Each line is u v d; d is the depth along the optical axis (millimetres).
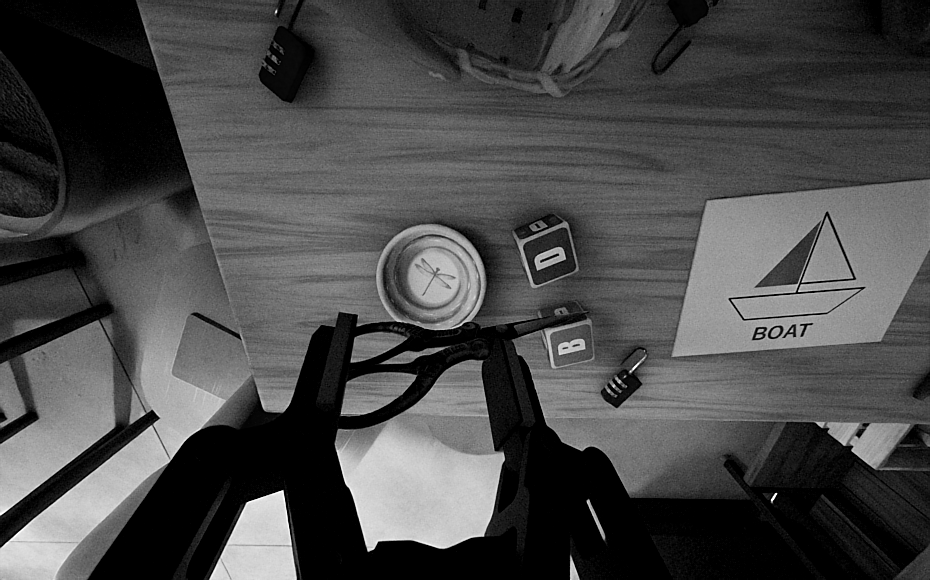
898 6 189
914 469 719
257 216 268
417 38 63
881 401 346
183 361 583
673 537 1056
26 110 431
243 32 217
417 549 72
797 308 299
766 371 331
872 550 911
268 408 353
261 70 215
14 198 479
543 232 233
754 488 995
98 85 472
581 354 275
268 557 1371
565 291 295
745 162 249
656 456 1113
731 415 355
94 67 480
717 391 342
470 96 232
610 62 223
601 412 354
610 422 1049
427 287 284
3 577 1442
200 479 66
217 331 557
